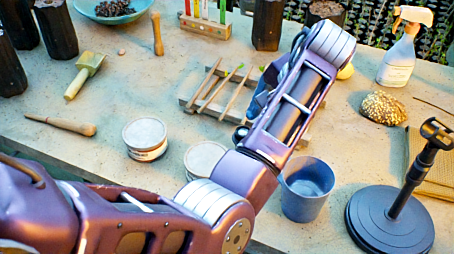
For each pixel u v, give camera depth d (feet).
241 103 3.408
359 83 3.626
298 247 2.491
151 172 2.875
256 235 2.545
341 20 3.426
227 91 3.515
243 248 1.639
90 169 2.891
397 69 3.438
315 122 3.264
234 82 3.605
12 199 0.835
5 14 3.592
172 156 2.984
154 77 3.634
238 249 1.595
